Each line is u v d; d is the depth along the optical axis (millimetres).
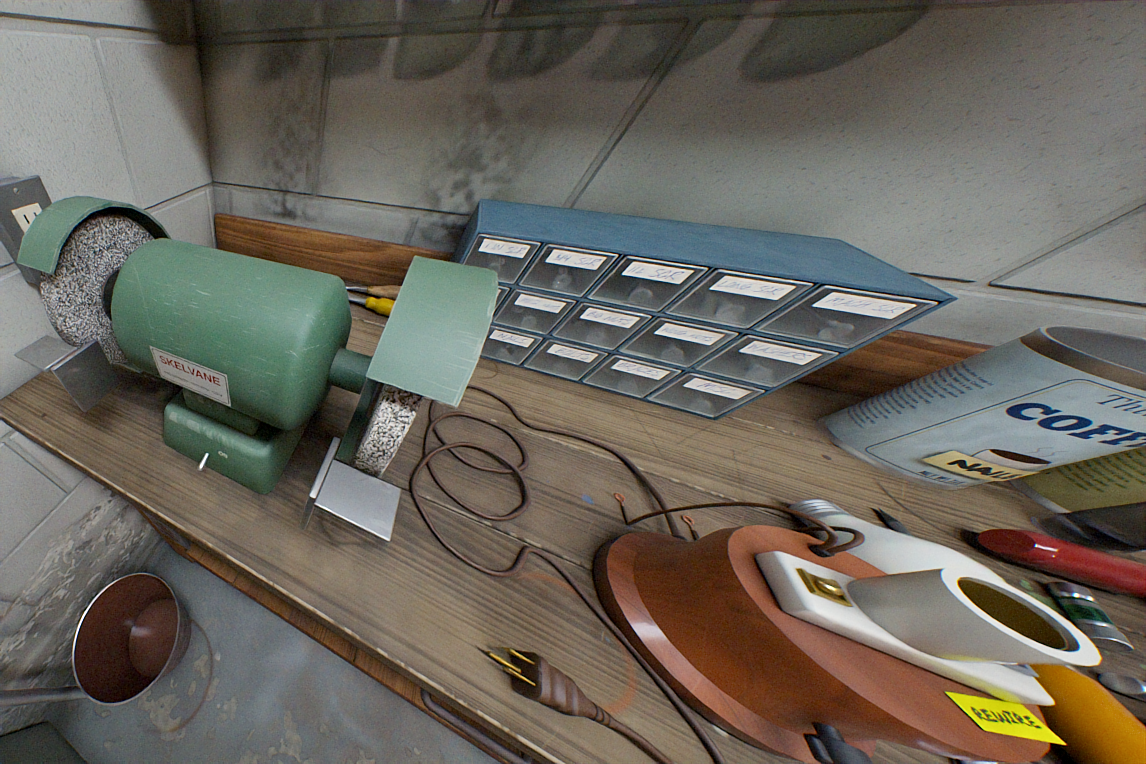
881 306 262
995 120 267
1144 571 236
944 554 219
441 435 360
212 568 901
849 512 297
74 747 775
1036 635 138
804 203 338
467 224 492
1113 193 264
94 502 678
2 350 404
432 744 773
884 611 158
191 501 312
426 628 239
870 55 273
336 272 631
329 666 876
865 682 155
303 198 588
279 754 764
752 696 187
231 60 495
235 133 566
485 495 313
